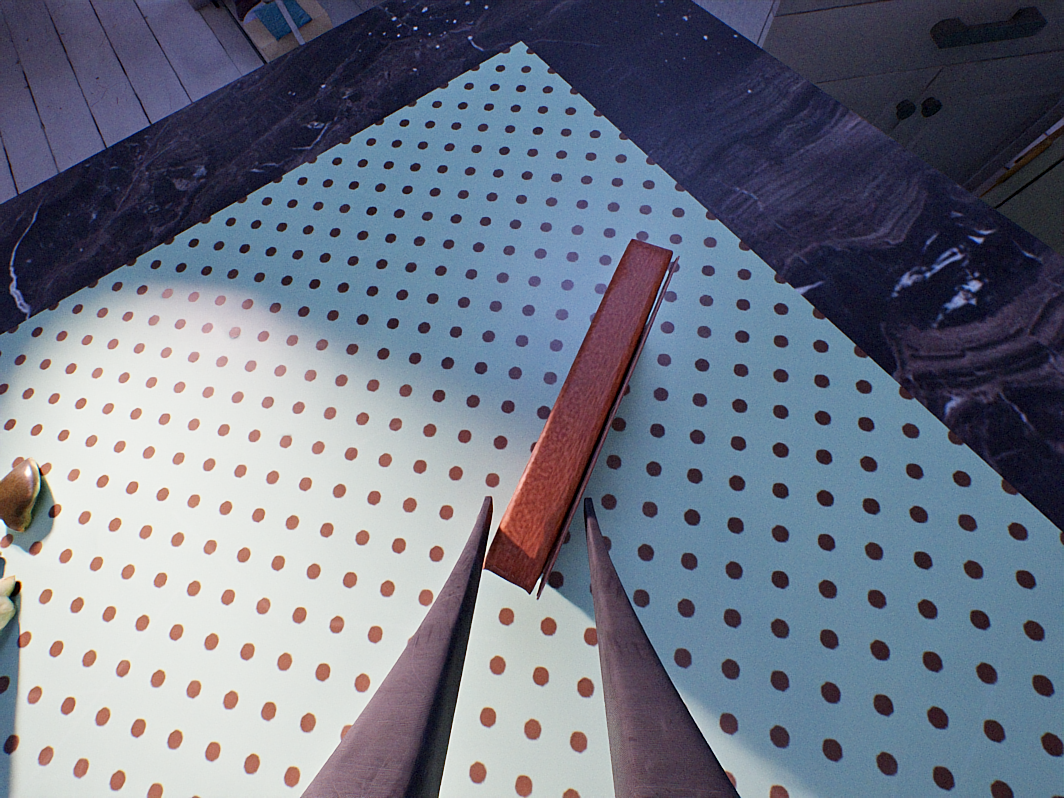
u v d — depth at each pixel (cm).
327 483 29.1
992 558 24.0
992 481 25.3
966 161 99.2
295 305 34.2
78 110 177.6
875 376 28.0
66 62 189.7
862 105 83.9
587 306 31.7
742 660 23.6
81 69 186.9
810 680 23.0
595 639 24.5
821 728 22.3
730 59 39.0
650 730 9.6
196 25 189.6
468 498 27.9
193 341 34.0
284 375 32.2
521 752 23.1
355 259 35.2
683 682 23.5
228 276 35.8
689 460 27.3
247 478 29.8
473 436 29.2
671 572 25.3
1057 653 22.4
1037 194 42.7
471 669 24.6
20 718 26.0
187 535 28.8
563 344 30.9
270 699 25.1
